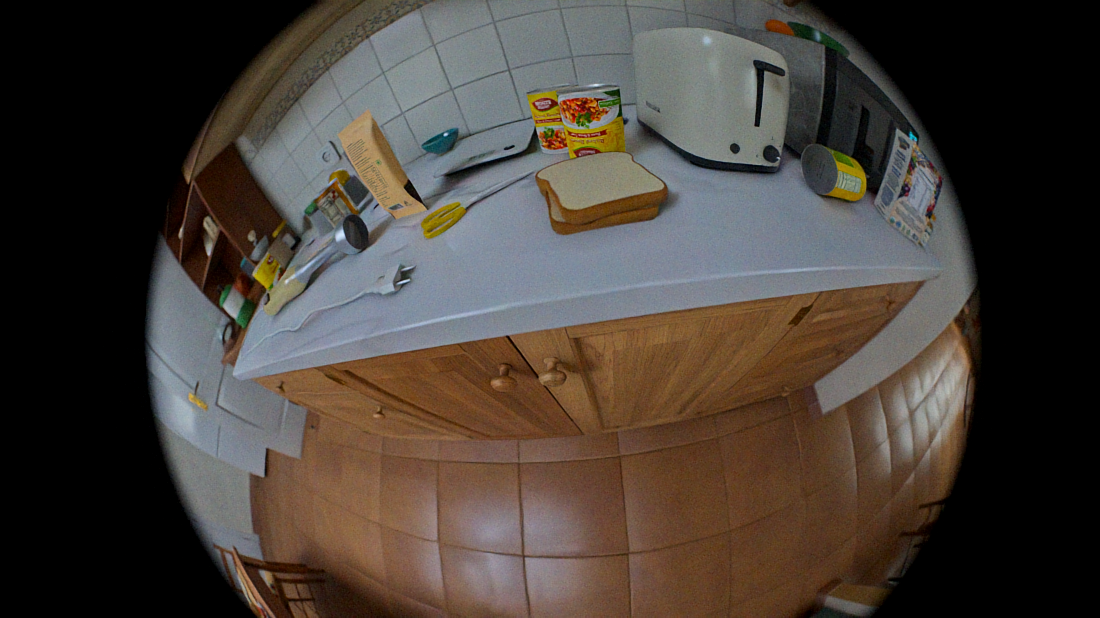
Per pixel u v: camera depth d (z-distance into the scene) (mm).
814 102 143
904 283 177
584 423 694
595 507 829
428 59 302
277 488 979
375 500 934
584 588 658
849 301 239
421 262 243
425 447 1055
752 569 531
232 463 647
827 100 112
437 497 928
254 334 349
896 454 424
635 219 206
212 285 412
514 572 725
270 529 742
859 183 143
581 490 872
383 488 967
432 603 634
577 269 193
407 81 338
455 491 933
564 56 357
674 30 120
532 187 275
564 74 402
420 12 162
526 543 789
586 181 213
